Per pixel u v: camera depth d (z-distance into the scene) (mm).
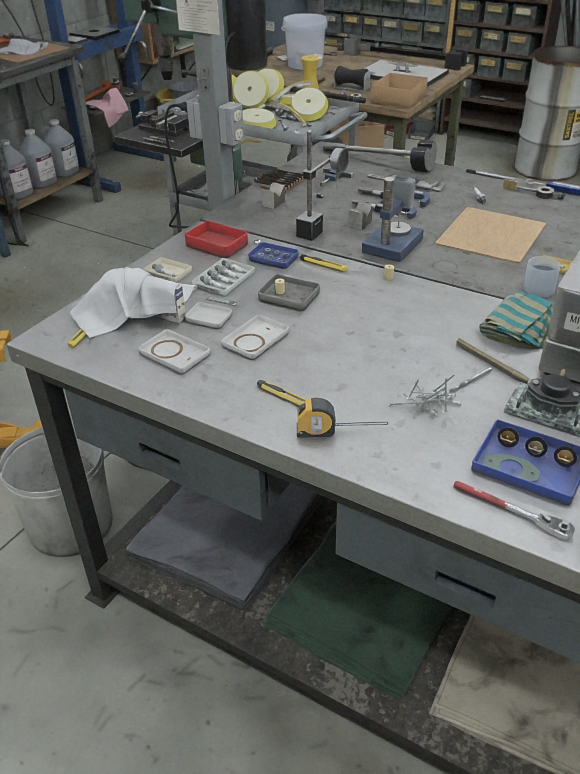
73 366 1536
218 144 2077
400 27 4915
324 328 1634
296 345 1584
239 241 1914
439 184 2247
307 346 1580
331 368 1517
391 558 1360
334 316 1672
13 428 2627
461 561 1266
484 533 1167
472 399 1430
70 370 1529
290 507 2167
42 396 1687
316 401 1325
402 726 1700
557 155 4401
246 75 2949
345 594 1974
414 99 3000
